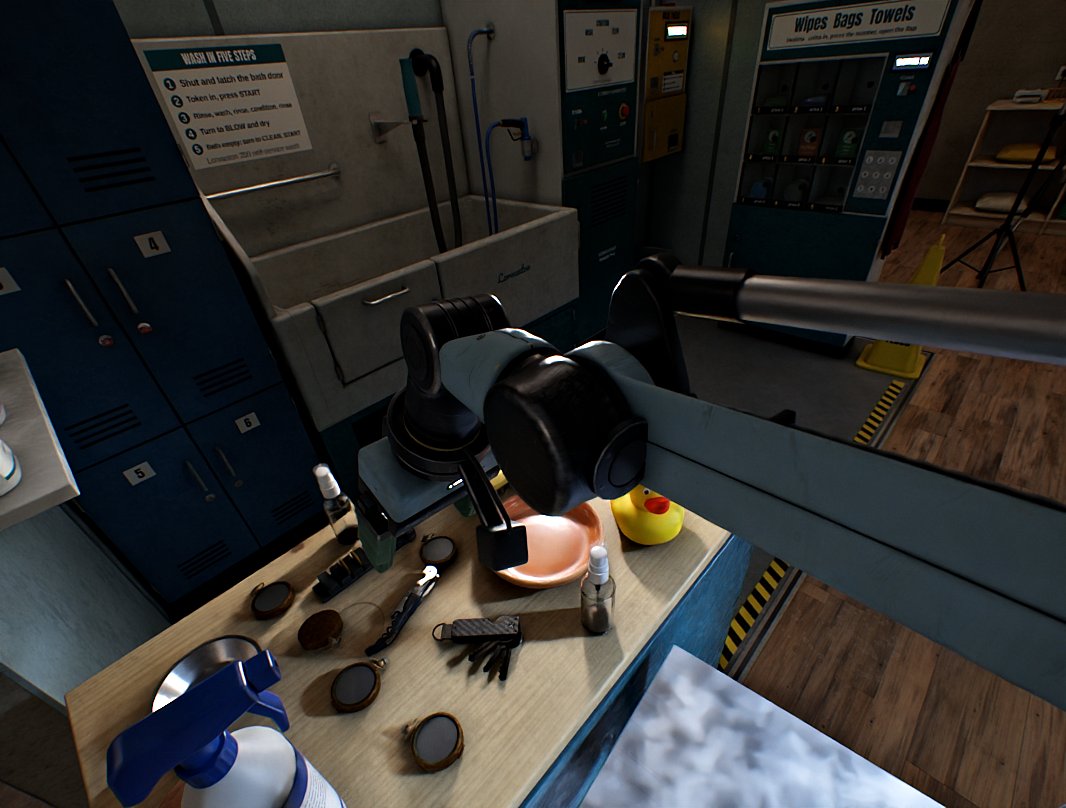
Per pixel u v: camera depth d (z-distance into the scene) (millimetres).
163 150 1154
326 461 1854
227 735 304
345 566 605
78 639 774
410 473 312
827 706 1284
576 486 168
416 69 2196
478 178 2562
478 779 435
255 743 326
